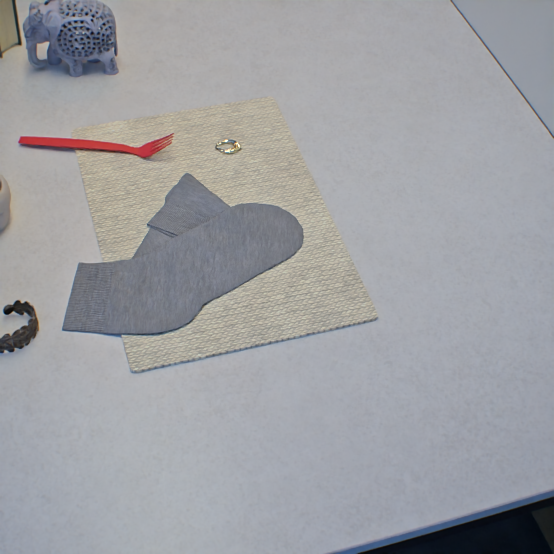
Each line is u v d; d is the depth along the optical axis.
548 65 1.258
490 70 1.375
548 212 1.187
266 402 0.987
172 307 1.052
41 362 1.008
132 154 1.218
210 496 0.914
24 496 0.904
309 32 1.416
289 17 1.439
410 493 0.924
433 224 1.164
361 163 1.231
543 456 0.957
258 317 1.054
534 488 0.932
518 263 1.128
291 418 0.976
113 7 1.440
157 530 0.888
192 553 0.875
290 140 1.248
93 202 1.160
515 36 1.325
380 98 1.320
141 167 1.203
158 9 1.441
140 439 0.952
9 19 1.333
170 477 0.926
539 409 0.994
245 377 1.006
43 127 1.253
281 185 1.192
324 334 1.048
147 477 0.924
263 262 1.104
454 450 0.958
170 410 0.976
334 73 1.352
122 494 0.911
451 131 1.280
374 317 1.061
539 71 1.284
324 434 0.965
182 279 1.076
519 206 1.192
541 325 1.068
